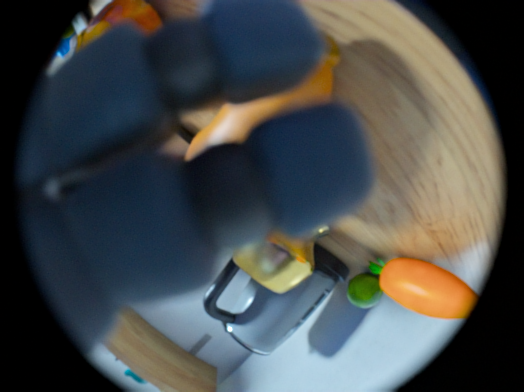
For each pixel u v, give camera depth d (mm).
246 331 213
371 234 125
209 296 224
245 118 56
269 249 145
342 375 146
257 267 145
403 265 99
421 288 71
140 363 201
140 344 264
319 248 243
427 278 72
